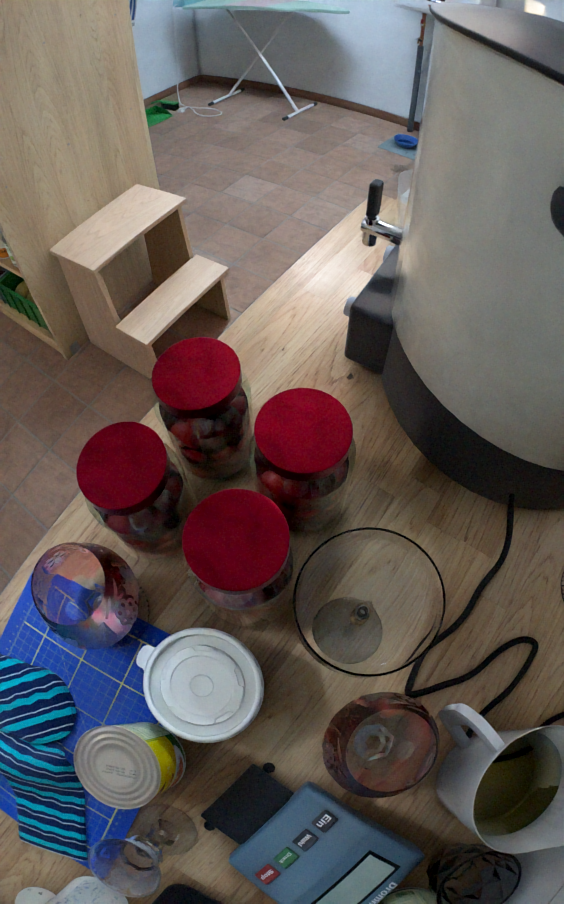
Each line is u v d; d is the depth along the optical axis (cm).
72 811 37.0
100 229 137.7
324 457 40.4
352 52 232.2
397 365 51.7
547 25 18.8
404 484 54.5
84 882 31.4
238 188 224.8
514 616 47.6
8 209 114.2
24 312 172.2
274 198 219.9
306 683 45.3
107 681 44.7
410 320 44.6
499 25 18.8
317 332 63.9
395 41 209.9
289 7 186.2
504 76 19.4
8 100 87.7
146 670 38.8
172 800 39.4
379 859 31.6
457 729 38.1
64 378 173.1
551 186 22.4
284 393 43.1
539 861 27.8
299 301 66.4
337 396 59.5
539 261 27.0
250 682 39.5
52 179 121.3
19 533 146.4
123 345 162.0
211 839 37.5
